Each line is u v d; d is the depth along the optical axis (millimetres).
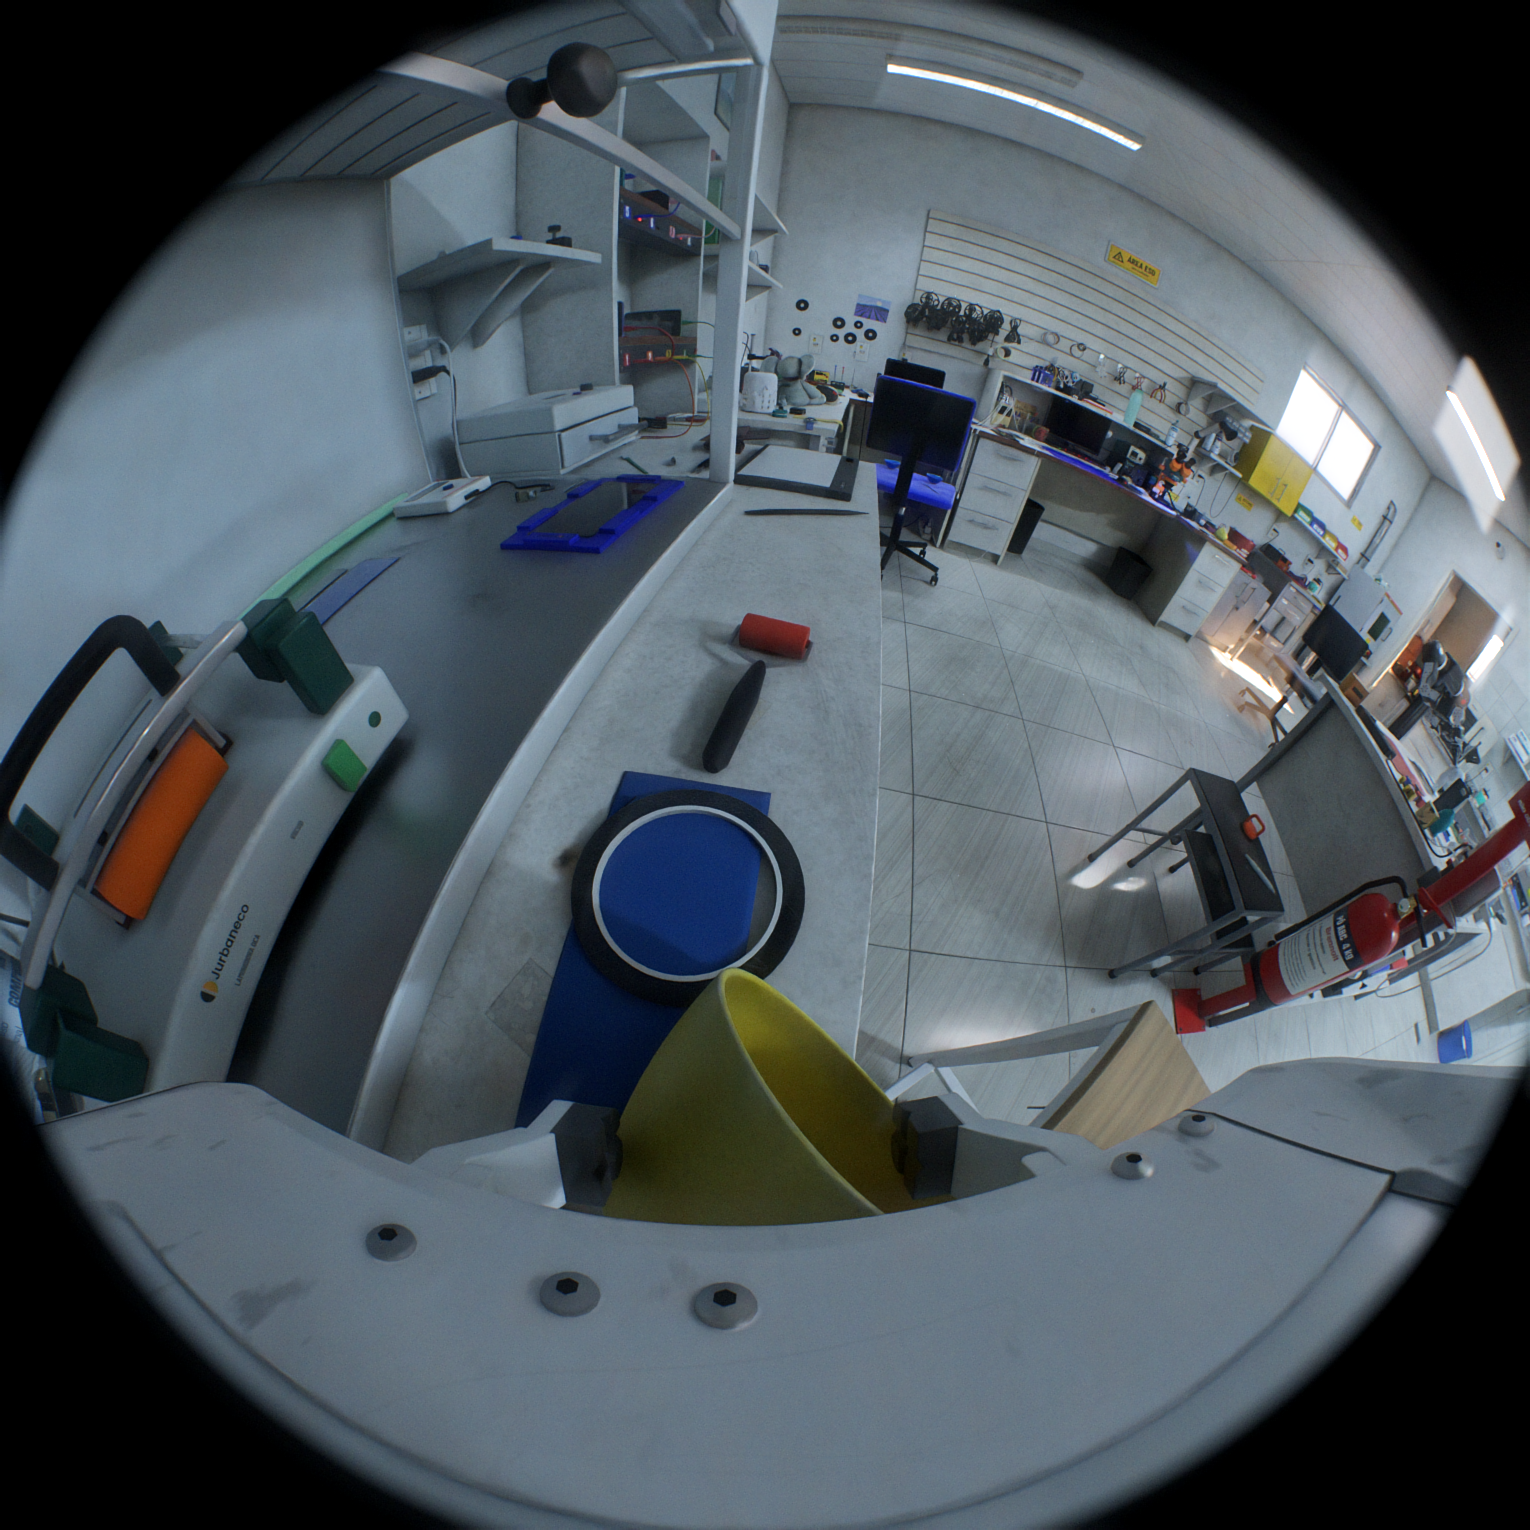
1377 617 1302
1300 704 2241
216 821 99
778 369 1186
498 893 174
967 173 822
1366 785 474
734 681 266
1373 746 439
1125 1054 266
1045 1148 51
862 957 174
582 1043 142
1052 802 1261
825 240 1380
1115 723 1550
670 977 158
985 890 1066
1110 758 1418
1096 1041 344
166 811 71
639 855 191
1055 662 1751
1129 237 782
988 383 1858
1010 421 1949
